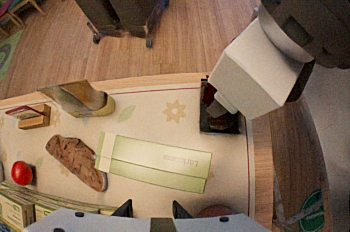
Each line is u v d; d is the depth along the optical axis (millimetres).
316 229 811
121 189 331
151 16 1196
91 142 364
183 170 188
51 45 1541
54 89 276
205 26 1330
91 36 1466
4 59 1704
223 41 1274
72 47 1469
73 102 326
